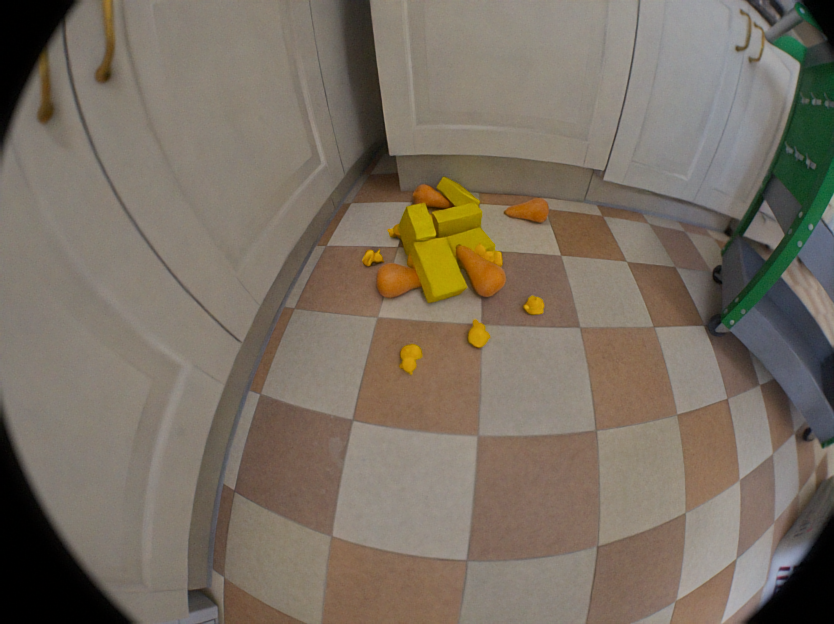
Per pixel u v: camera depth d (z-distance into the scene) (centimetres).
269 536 21.5
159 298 17.5
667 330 42.4
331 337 46.4
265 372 41.2
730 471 18.6
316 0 29.8
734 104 27.3
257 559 17.9
